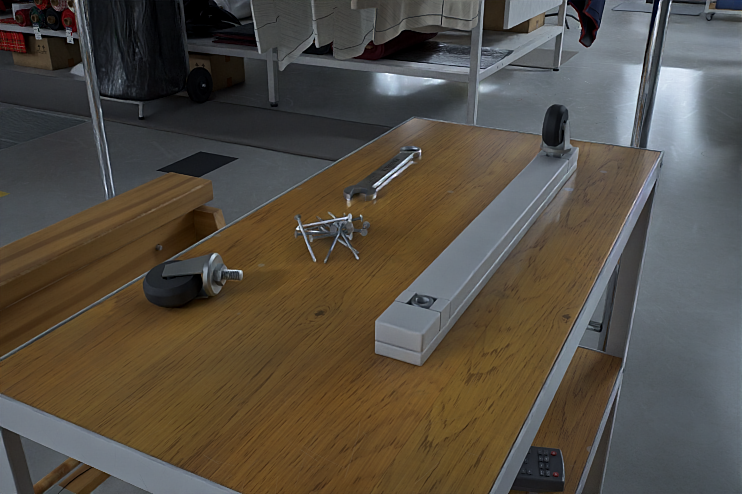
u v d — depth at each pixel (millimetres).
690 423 1666
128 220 1059
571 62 5289
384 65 3748
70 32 4614
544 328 600
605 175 930
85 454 493
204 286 630
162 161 3306
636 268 1097
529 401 513
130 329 598
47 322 976
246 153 3410
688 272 2335
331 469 452
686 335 2000
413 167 956
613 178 920
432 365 553
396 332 548
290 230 776
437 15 1448
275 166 3247
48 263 942
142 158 3344
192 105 4170
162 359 559
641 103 1384
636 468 1534
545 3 4230
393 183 903
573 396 1072
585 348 1187
